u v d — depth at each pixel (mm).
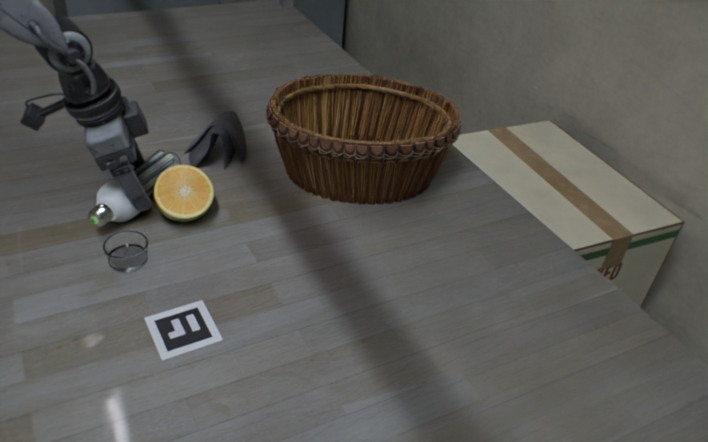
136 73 1259
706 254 1232
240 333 750
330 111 1066
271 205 953
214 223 908
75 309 759
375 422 669
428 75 1944
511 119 1650
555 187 1244
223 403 672
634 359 768
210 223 907
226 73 1291
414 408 686
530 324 800
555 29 1449
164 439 633
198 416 657
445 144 925
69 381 678
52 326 735
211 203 891
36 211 897
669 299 1332
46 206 908
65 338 723
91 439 627
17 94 1154
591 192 1241
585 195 1231
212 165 1024
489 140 1371
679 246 1282
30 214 891
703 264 1242
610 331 802
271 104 948
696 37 1154
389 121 1072
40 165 986
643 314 831
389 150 882
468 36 1732
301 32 1494
